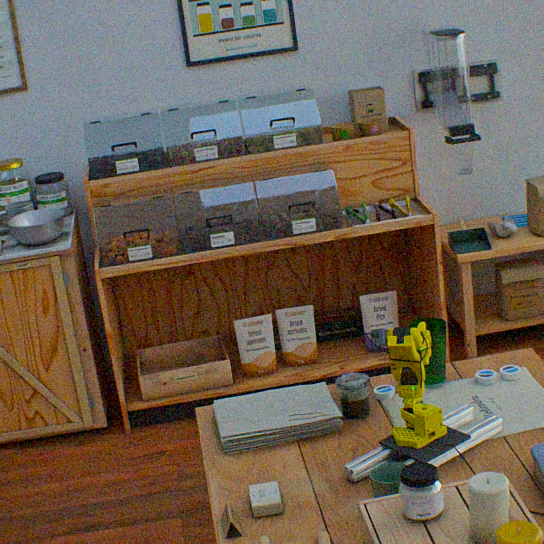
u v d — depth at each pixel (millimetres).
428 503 1759
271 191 4317
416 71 4532
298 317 4398
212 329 4756
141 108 4452
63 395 4218
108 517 3704
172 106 4413
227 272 4686
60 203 4373
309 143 4323
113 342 4184
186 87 4450
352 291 4787
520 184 4766
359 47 4491
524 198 4788
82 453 4173
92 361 4203
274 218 4277
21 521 3739
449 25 4509
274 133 4556
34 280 4063
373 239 4726
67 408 4228
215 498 2228
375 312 4432
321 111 4553
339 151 4327
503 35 4551
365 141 4328
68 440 4291
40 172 4476
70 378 4200
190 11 4348
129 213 4293
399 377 2283
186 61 4401
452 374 2627
